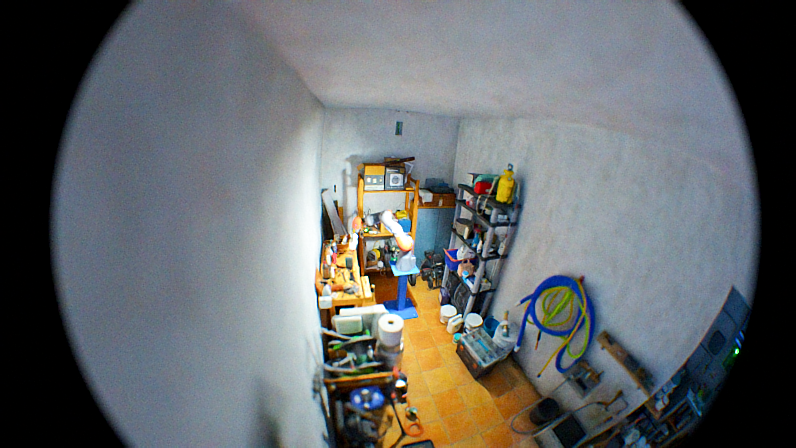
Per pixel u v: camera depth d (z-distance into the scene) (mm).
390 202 3868
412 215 3608
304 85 1267
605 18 171
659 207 821
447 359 2430
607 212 1311
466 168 3525
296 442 574
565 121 1544
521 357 2257
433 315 3156
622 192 1149
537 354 2005
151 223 184
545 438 1150
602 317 1293
